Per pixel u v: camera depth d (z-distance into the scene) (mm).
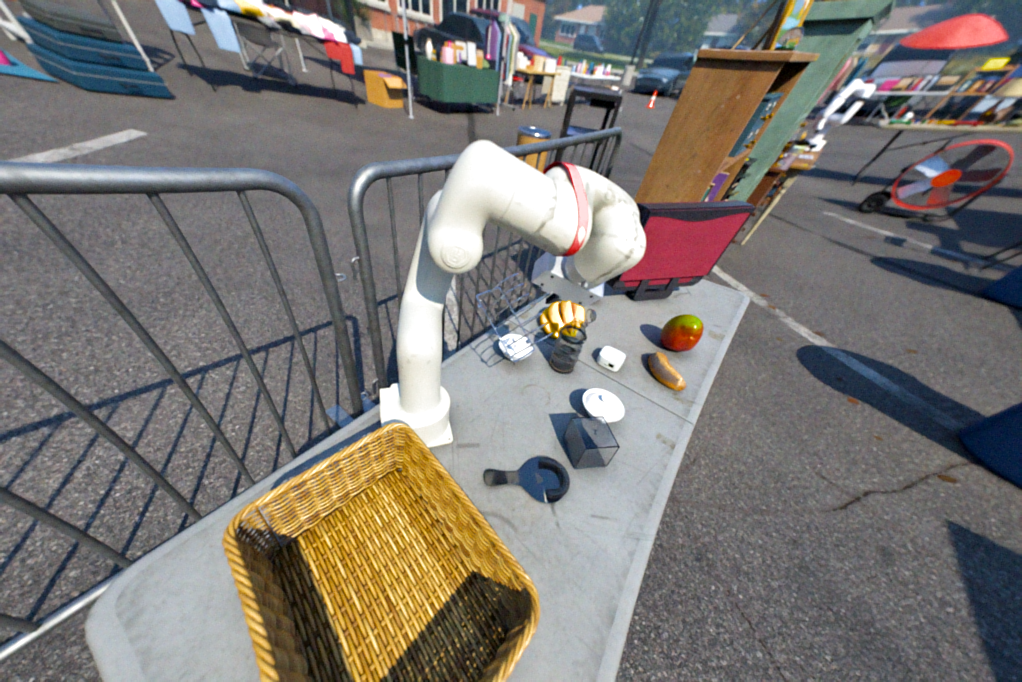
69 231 2350
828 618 1327
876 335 2836
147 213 2655
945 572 1536
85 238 2324
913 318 3096
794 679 1190
